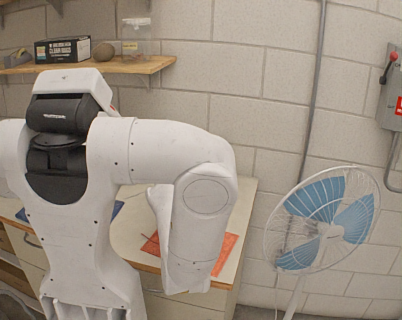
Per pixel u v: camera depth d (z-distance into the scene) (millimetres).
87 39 1137
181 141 441
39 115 433
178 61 1212
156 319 1118
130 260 921
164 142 437
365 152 1196
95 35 1231
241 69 1171
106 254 562
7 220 1031
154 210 830
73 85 441
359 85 1082
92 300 540
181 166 442
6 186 581
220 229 496
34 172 459
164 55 1213
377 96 1080
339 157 1236
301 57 1094
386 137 1142
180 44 1177
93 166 435
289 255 888
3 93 1507
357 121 1148
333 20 996
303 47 1074
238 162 1360
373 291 1530
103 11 1171
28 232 1019
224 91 1229
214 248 518
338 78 1093
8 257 1350
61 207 463
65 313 567
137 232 1033
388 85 963
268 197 1406
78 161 458
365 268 1467
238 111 1254
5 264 1538
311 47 1066
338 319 1671
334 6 969
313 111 1150
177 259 528
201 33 1138
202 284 623
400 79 925
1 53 1380
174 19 1133
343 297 1598
